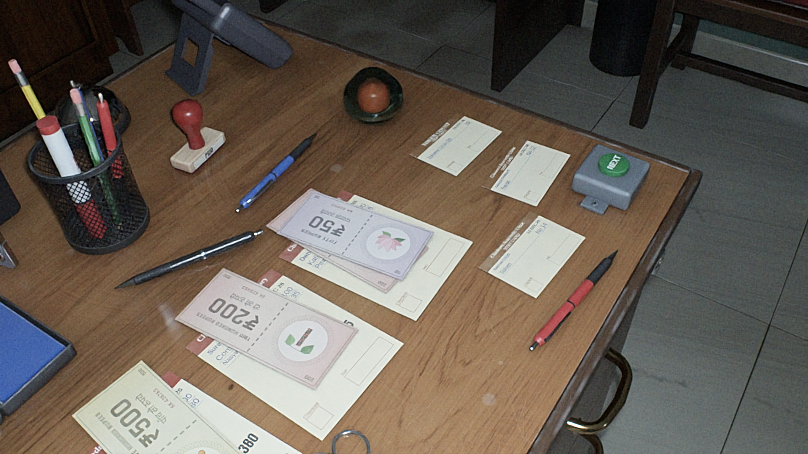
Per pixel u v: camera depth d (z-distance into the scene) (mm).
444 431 522
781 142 1934
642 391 1395
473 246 655
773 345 1461
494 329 587
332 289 623
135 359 576
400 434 522
